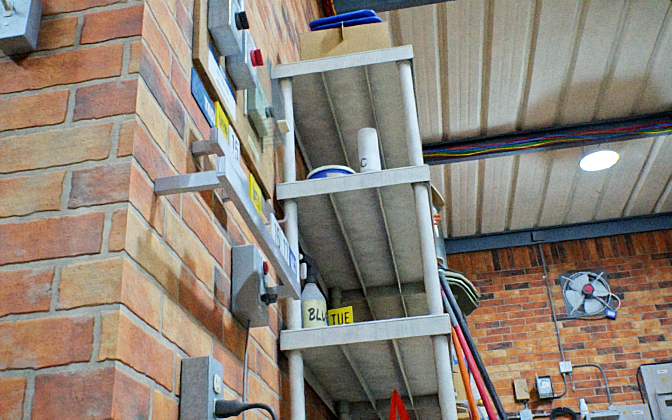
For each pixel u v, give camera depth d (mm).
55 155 1085
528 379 7063
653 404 6676
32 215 1043
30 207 1050
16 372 936
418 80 5279
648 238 7493
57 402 908
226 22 1512
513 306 7410
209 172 1131
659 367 6812
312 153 2749
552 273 7497
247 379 1544
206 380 1133
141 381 992
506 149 5874
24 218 1043
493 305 7450
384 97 2451
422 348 2075
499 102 5588
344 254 2546
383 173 2036
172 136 1253
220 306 1412
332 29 2416
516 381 7000
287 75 2249
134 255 1023
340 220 2247
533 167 6532
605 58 5168
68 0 1230
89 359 927
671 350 6961
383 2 4295
